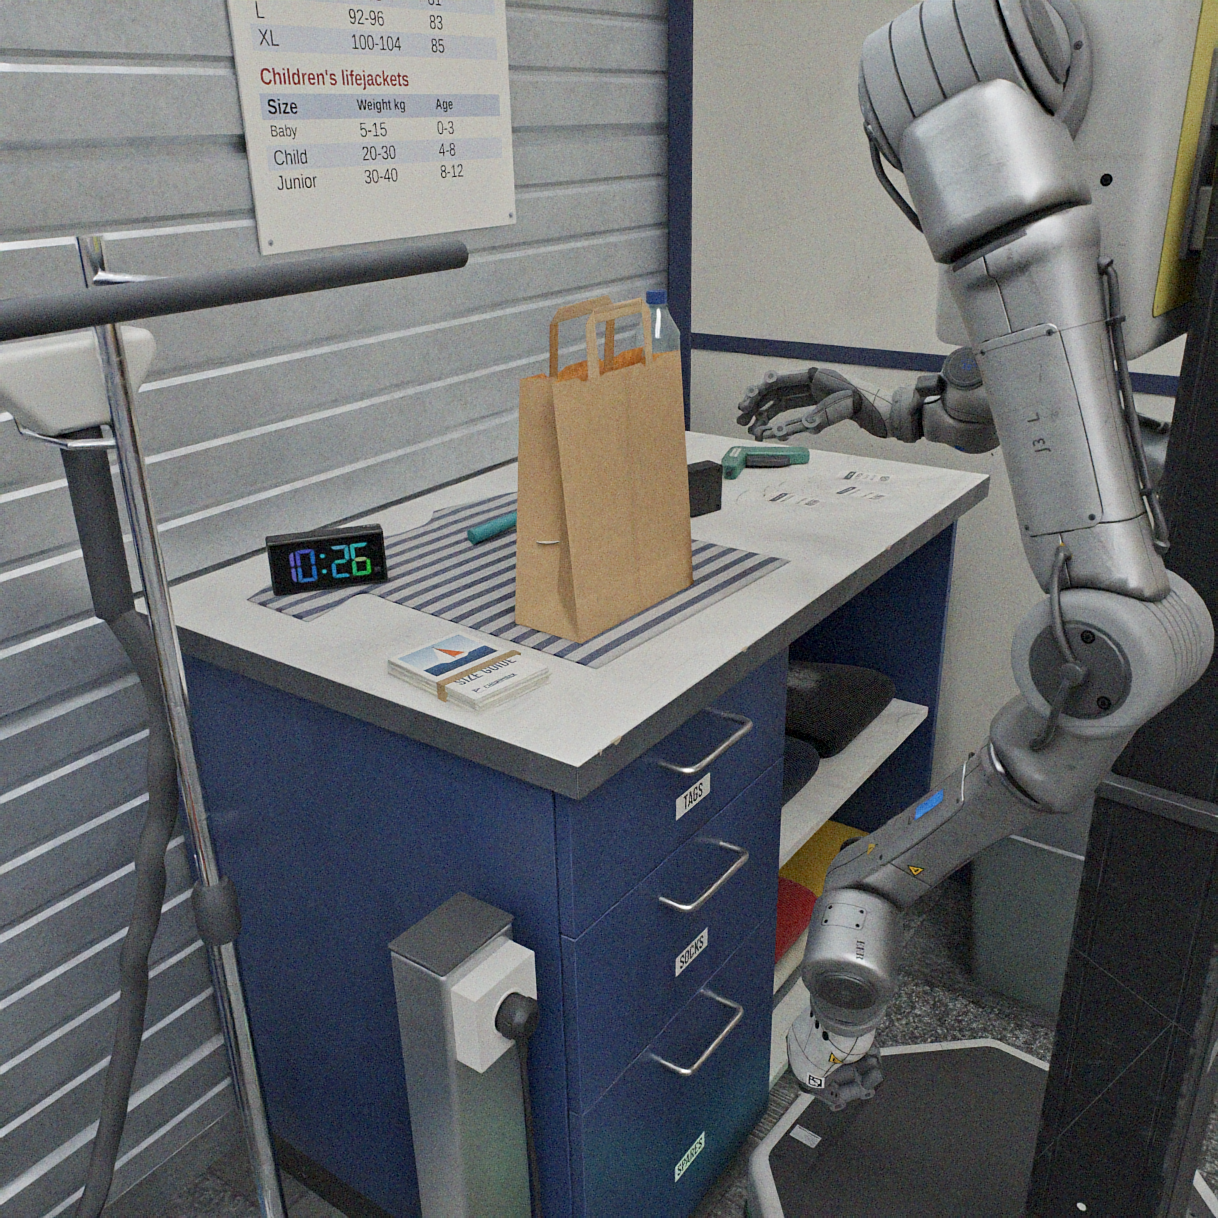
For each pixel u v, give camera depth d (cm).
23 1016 142.6
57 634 135.5
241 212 143.4
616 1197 133.2
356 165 155.0
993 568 202.7
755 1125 165.5
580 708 112.7
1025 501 75.9
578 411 119.9
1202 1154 171.3
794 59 193.4
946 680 215.4
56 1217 153.1
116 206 129.9
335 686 120.0
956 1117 146.3
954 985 205.8
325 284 80.6
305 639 129.7
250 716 133.8
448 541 158.4
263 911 147.5
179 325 139.5
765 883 149.1
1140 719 72.8
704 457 195.6
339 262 81.3
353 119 152.9
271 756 134.0
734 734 123.6
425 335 173.1
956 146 70.0
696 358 223.9
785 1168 139.9
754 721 135.7
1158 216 79.3
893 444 205.9
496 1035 107.7
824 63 190.7
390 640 128.8
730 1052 151.8
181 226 137.4
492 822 114.0
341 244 155.8
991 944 200.2
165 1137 165.6
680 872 128.5
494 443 191.2
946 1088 150.7
